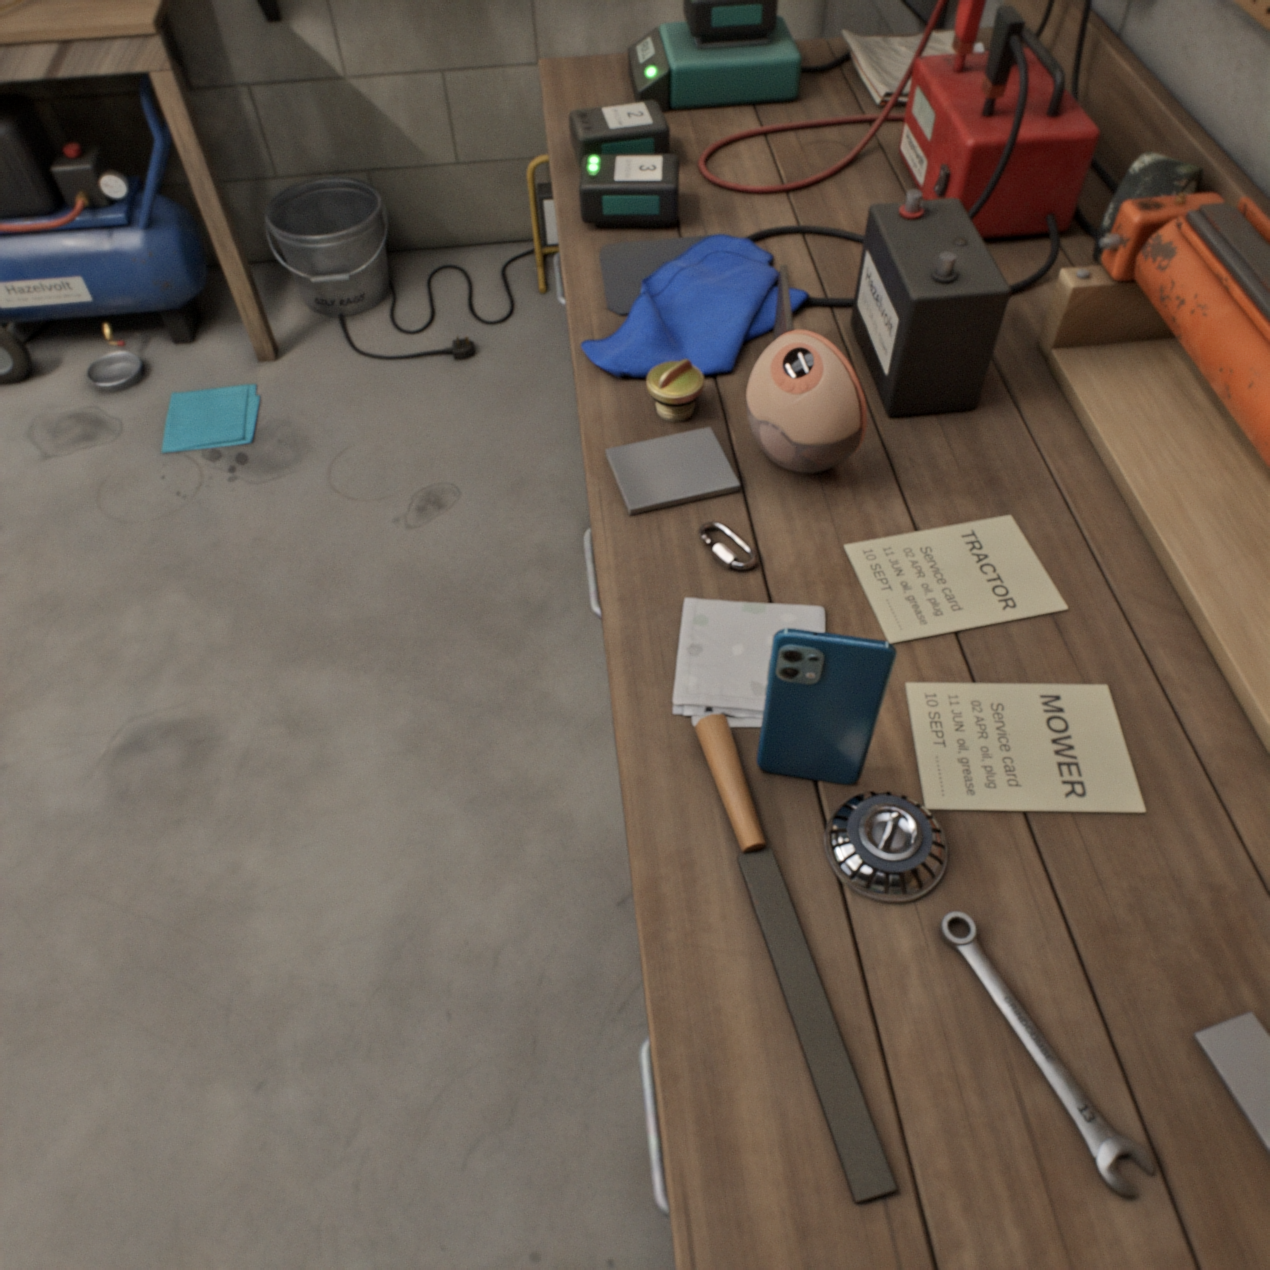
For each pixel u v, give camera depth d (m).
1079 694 0.761
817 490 0.901
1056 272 1.097
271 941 1.591
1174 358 0.975
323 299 2.545
